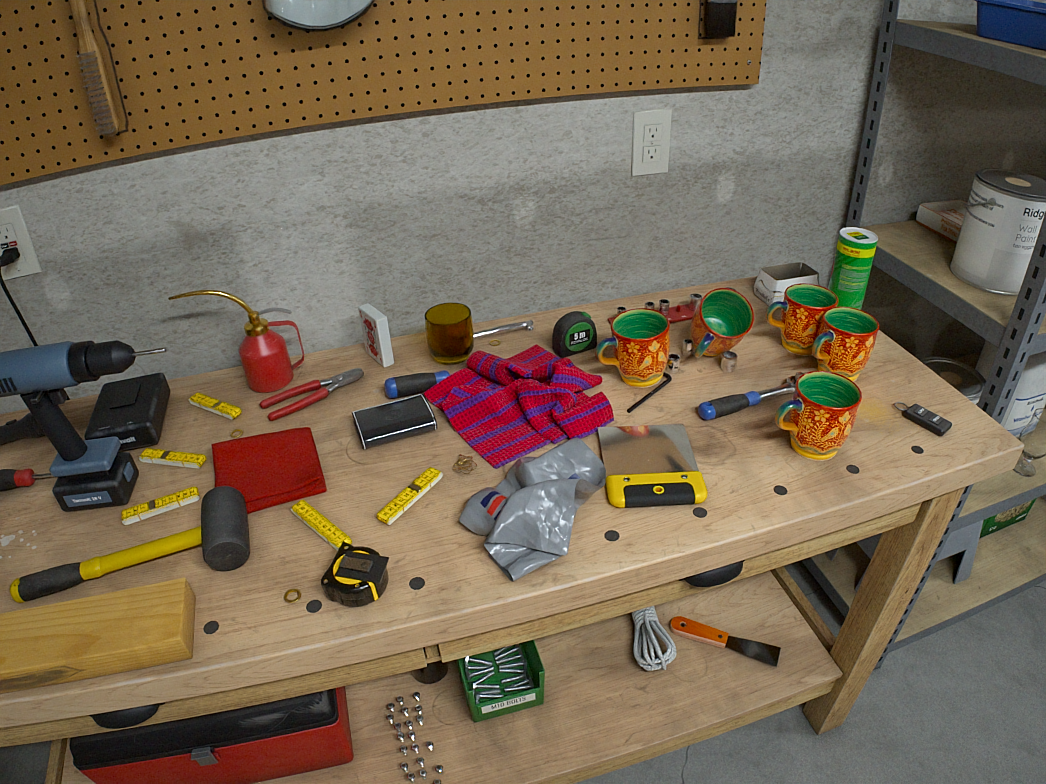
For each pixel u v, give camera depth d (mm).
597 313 1277
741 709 1267
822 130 1277
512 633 884
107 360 778
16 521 861
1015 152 1449
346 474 933
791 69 1188
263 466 934
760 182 1305
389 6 936
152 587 725
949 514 1048
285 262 1129
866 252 1104
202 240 1066
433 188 1134
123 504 884
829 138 1292
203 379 1142
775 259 1421
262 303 1157
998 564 1678
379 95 1004
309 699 1075
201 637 714
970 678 1514
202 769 1083
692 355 1149
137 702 684
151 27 853
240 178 1031
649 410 1029
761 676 1323
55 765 1176
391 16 944
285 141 1021
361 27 941
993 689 1480
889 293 1577
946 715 1443
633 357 1028
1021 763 1315
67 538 836
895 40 1128
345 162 1067
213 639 712
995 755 1342
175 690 688
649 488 866
